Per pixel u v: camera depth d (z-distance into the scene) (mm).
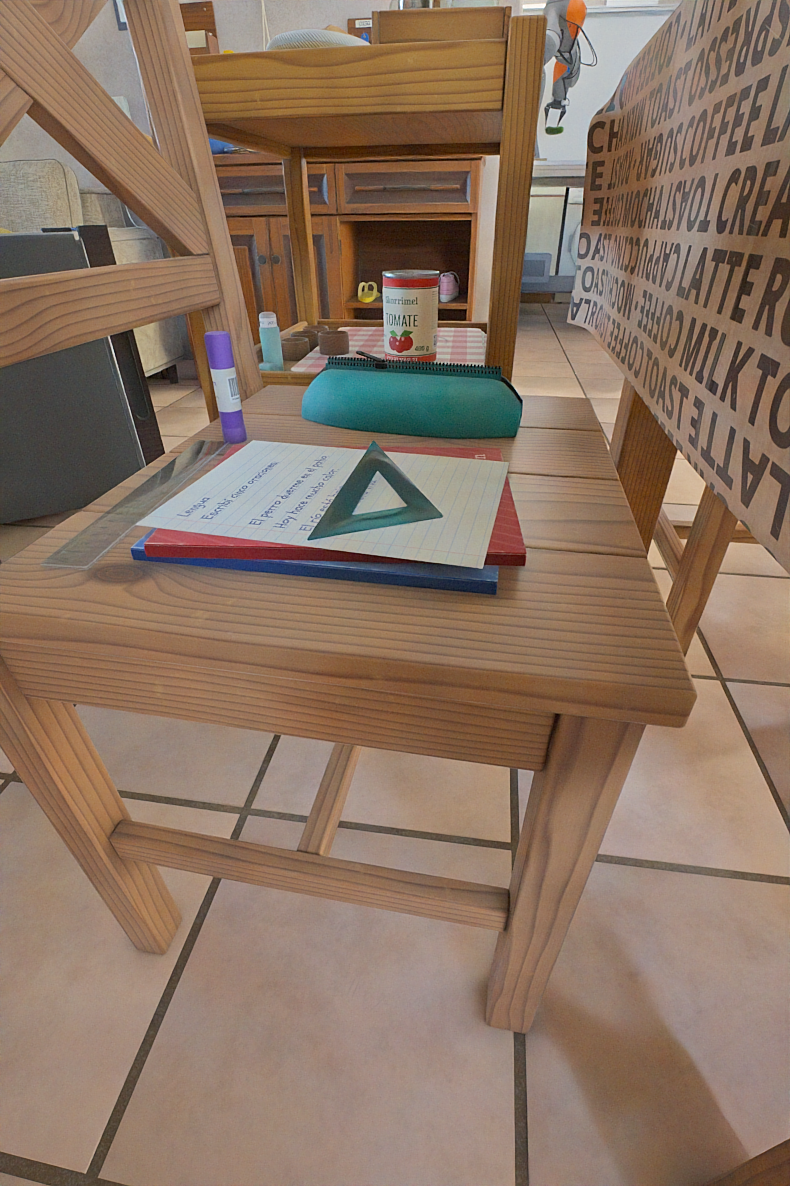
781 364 250
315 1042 488
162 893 528
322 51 505
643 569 303
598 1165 420
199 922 575
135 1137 434
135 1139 433
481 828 661
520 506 370
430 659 243
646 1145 429
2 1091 457
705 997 513
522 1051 483
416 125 696
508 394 476
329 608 275
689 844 641
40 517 1365
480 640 253
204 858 426
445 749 296
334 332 813
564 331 3533
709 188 360
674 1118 442
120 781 719
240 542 299
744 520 292
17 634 281
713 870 617
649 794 698
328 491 353
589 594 283
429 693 250
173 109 472
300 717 303
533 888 344
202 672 296
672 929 564
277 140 811
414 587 290
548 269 3789
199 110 493
